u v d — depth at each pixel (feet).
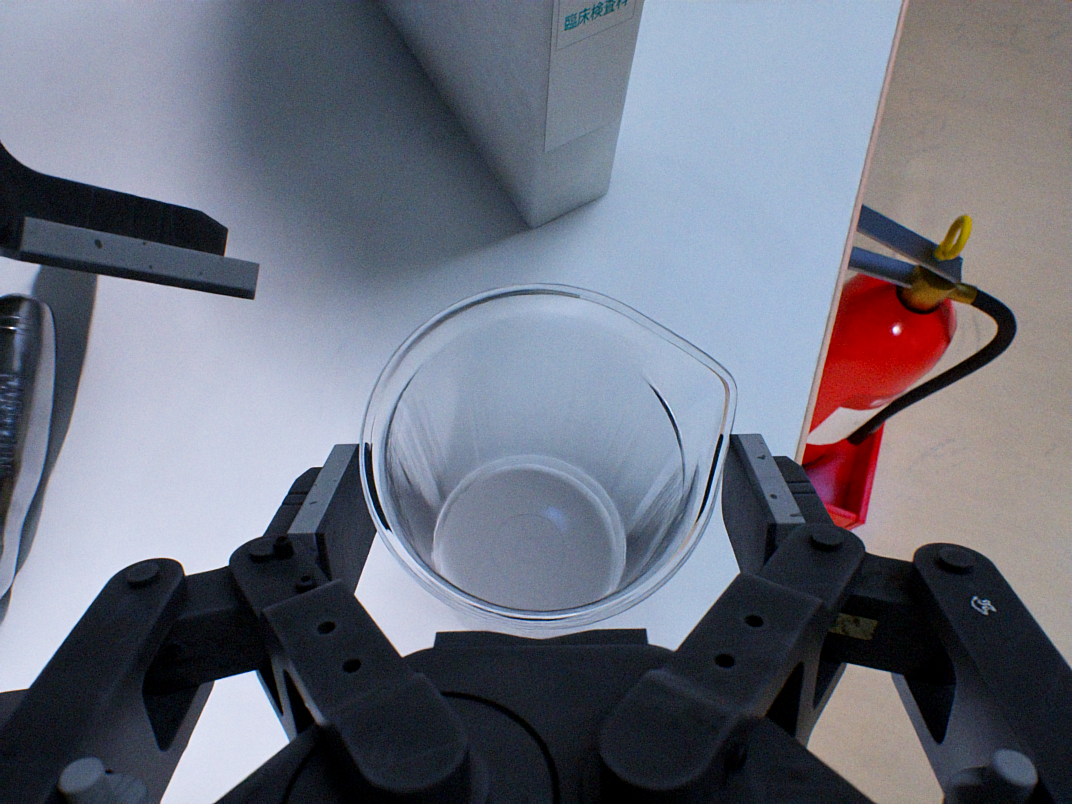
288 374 1.017
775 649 0.333
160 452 0.976
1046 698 0.324
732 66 1.214
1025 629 0.361
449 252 1.086
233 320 1.041
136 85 1.170
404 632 0.911
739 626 0.347
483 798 0.293
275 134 1.146
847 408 2.868
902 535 3.572
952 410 3.792
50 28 1.203
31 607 0.908
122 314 1.040
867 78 1.213
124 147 1.131
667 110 1.181
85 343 1.024
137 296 1.050
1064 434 3.765
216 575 0.451
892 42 1.244
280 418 0.996
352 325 1.044
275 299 1.054
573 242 1.097
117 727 0.353
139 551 0.934
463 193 1.120
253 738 0.867
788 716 0.378
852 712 3.304
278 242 1.084
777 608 0.357
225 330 1.036
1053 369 3.883
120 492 0.958
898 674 0.431
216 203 1.103
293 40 1.207
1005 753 0.301
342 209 1.105
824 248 1.105
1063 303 4.013
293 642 0.350
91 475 0.964
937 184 4.246
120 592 0.413
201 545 0.938
